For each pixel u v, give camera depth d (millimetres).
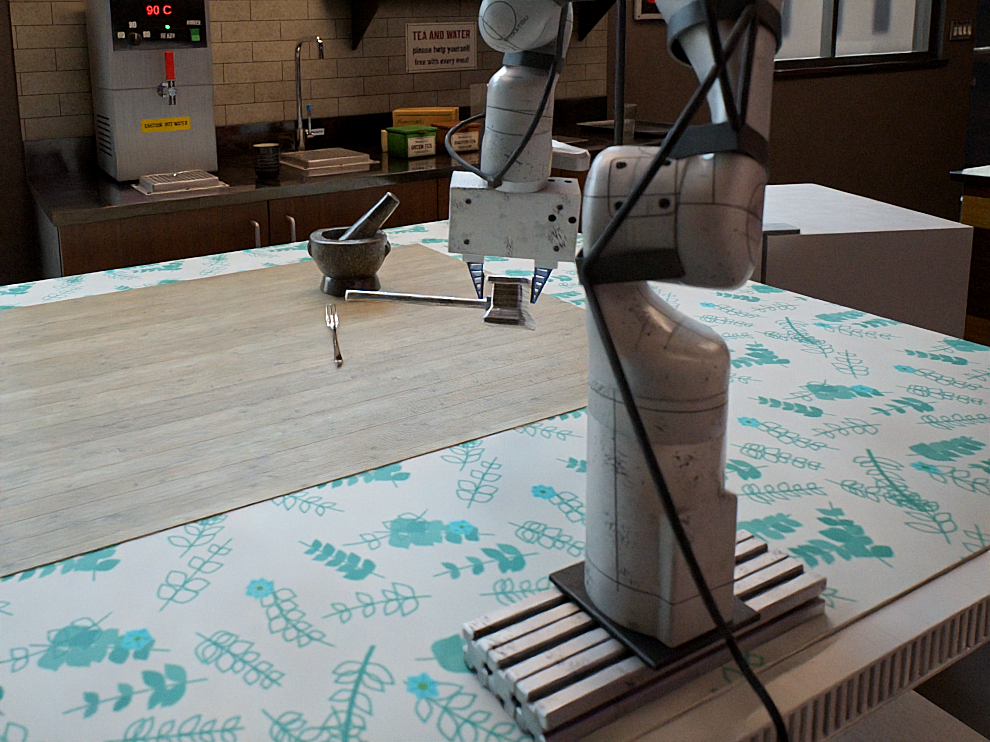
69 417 975
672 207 495
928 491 761
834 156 3913
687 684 546
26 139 2258
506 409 955
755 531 709
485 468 829
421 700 540
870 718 1171
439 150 2449
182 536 731
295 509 768
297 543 715
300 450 876
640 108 3300
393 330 1230
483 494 782
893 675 581
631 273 510
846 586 636
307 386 1039
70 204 1821
